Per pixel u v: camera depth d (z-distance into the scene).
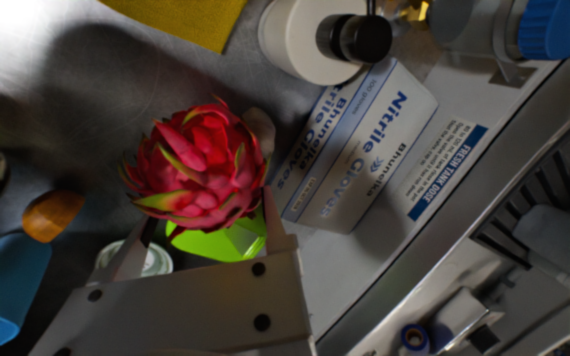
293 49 0.186
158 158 0.149
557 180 0.273
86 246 0.299
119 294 0.108
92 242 0.300
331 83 0.211
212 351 0.083
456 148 0.285
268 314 0.092
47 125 0.225
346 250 0.366
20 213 0.254
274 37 0.202
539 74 0.242
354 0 0.182
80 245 0.296
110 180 0.272
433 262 0.279
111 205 0.286
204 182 0.138
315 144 0.283
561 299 0.414
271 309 0.093
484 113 0.272
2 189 0.200
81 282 0.322
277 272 0.107
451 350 0.422
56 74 0.209
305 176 0.282
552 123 0.232
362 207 0.339
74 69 0.212
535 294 0.438
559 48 0.160
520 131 0.251
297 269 0.108
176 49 0.234
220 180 0.155
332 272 0.372
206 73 0.255
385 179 0.328
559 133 0.228
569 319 0.394
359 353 0.399
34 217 0.216
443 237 0.280
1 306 0.203
